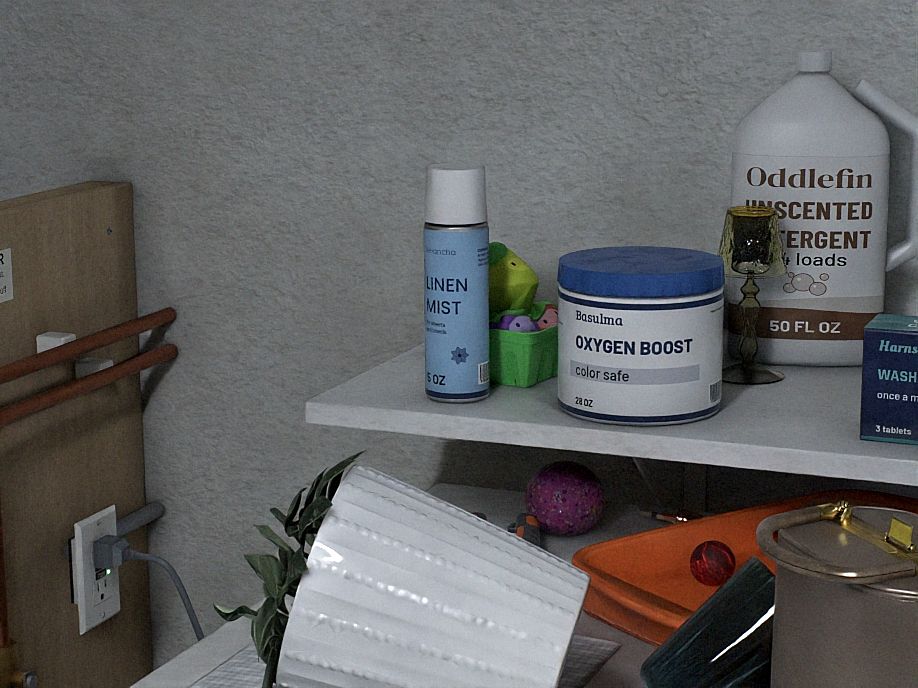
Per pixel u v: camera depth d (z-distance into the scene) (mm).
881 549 1161
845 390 1648
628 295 1516
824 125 1688
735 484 1920
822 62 1705
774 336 1732
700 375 1543
